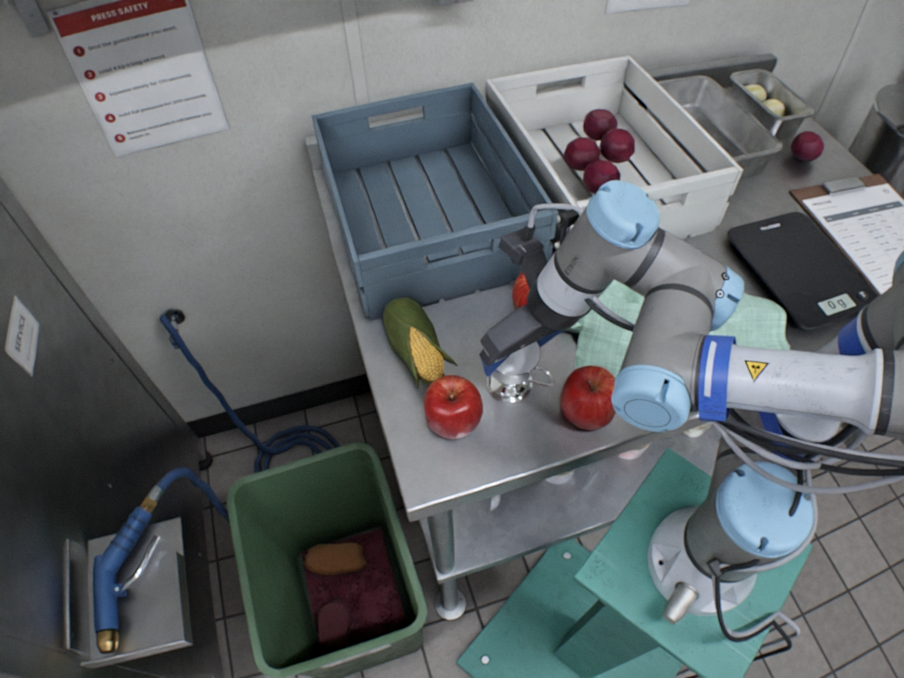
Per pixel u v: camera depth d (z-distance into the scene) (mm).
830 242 918
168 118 971
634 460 1250
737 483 525
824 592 1409
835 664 1299
